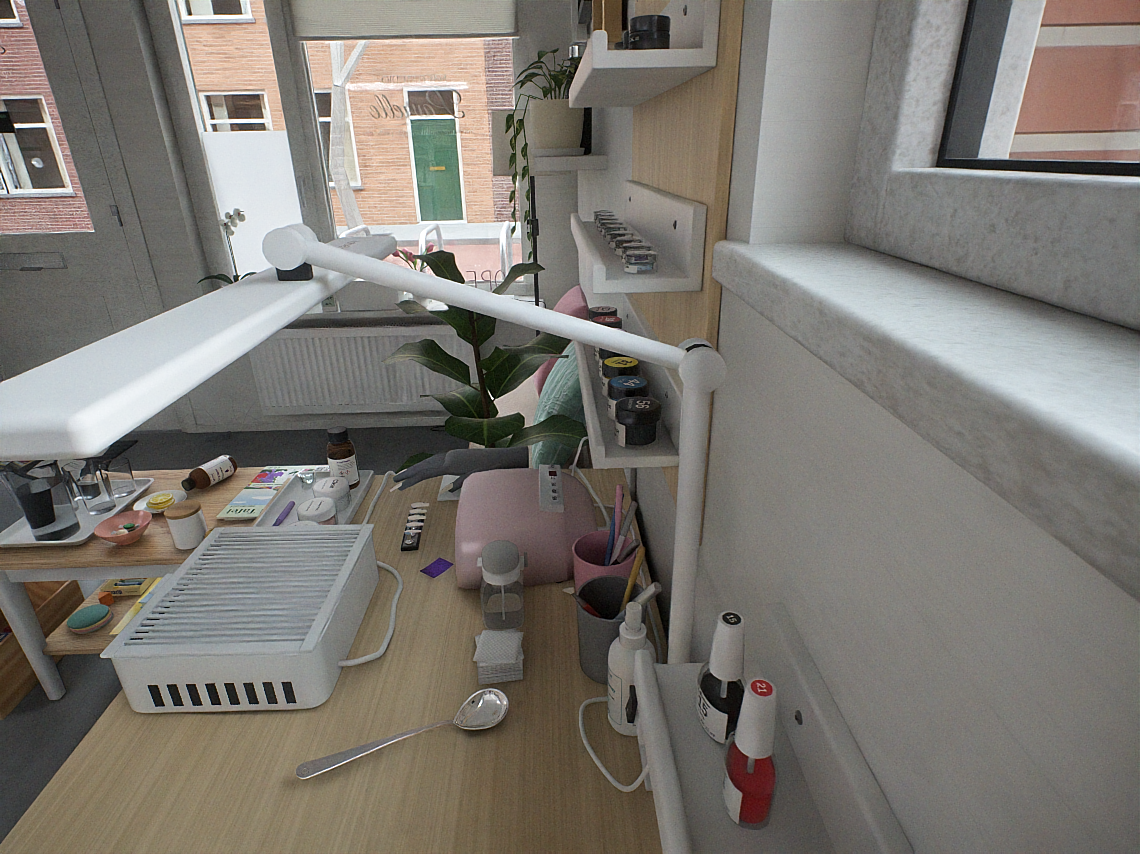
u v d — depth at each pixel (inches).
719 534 21.99
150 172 109.96
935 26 13.99
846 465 12.27
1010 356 8.07
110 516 63.31
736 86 18.28
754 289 15.03
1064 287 10.08
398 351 54.40
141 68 103.66
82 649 63.93
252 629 27.65
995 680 8.25
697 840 12.39
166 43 105.10
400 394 123.87
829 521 13.11
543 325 17.02
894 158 15.08
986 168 13.42
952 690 9.16
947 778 9.34
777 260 15.13
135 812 22.97
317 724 26.36
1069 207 9.94
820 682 13.55
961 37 14.08
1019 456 6.64
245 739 25.76
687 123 22.91
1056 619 7.21
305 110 110.30
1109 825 6.59
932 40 14.10
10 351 122.22
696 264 21.06
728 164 19.11
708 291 20.68
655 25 18.70
